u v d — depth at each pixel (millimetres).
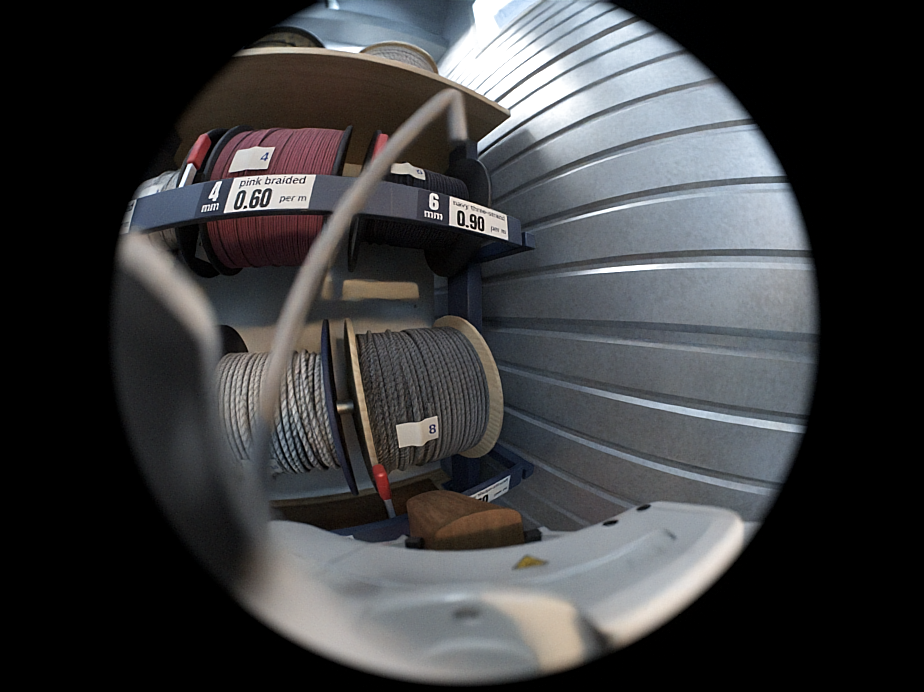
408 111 287
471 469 449
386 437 260
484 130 360
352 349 249
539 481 339
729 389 105
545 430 337
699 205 117
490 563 50
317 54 87
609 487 222
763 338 73
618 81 124
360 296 502
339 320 476
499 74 320
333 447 235
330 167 189
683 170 118
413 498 157
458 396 312
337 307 471
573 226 276
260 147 122
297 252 241
